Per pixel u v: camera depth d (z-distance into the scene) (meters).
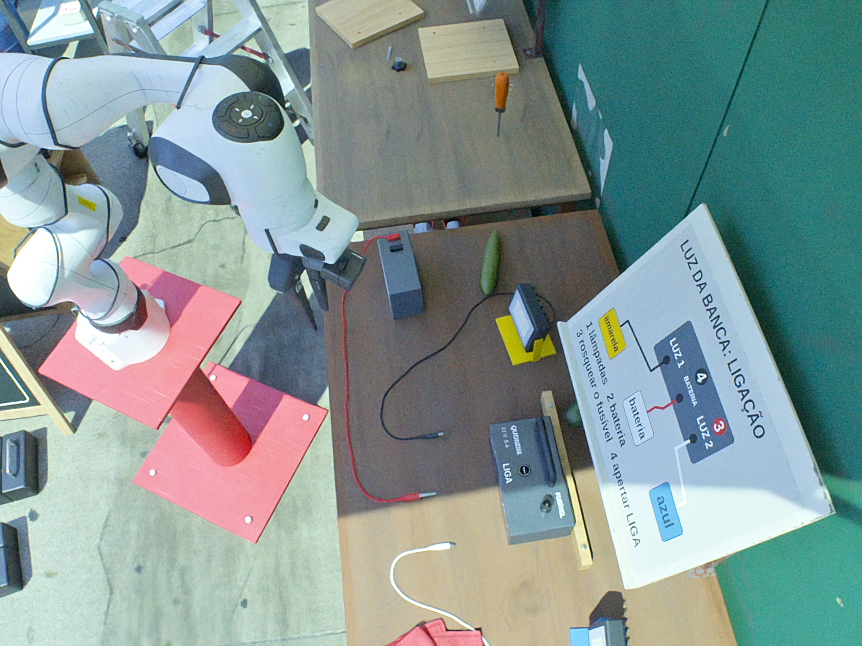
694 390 0.919
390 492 1.222
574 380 1.125
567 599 1.112
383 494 1.221
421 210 1.557
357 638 1.095
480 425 1.281
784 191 0.821
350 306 1.431
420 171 1.619
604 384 1.082
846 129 0.680
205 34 2.577
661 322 0.991
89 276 1.226
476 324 1.394
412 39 1.884
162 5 2.058
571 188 1.571
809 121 0.744
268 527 1.956
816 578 0.852
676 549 0.904
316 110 1.749
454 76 1.772
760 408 0.822
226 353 2.264
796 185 0.792
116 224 1.246
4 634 1.814
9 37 2.874
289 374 2.212
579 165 1.607
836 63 0.677
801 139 0.766
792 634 0.930
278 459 2.049
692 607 1.093
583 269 1.452
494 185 1.586
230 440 1.929
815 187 0.754
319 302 0.994
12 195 1.019
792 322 0.846
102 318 1.329
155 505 2.002
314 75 1.823
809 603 0.875
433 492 1.208
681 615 1.087
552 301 1.414
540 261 1.468
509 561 1.149
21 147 0.897
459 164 1.625
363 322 1.410
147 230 2.560
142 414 1.394
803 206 0.784
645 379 1.004
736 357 0.865
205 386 1.714
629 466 1.007
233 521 1.956
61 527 1.975
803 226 0.791
